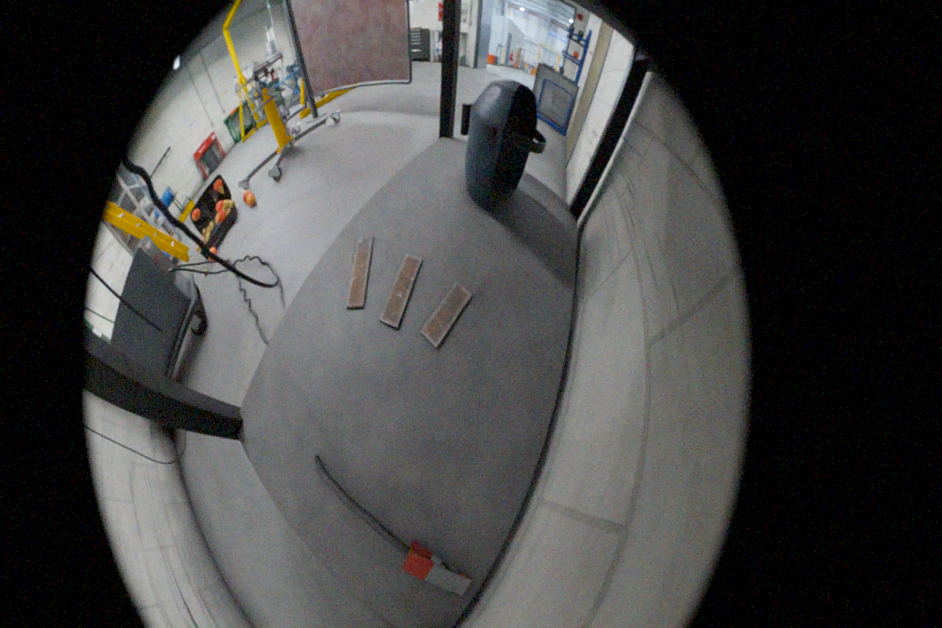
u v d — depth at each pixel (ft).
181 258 2.586
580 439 0.779
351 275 1.272
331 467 0.999
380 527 0.860
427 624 0.754
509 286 1.244
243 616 0.967
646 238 0.442
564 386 1.159
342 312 1.226
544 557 0.622
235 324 2.047
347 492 0.966
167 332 1.290
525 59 25.298
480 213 1.430
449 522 0.919
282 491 0.956
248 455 1.003
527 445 0.996
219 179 2.127
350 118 3.705
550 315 1.189
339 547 0.885
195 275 2.616
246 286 2.205
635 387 0.470
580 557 0.428
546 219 1.450
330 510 0.939
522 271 1.278
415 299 1.229
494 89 0.691
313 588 1.291
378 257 1.325
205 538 1.241
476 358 1.127
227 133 6.471
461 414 1.055
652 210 0.350
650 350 0.405
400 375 1.115
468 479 0.971
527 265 1.293
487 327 1.172
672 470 0.171
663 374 0.307
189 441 1.609
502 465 0.978
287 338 1.201
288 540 1.413
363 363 1.138
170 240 2.129
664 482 0.192
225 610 0.776
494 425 1.033
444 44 0.838
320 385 1.114
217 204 2.352
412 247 1.337
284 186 2.865
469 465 0.988
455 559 0.863
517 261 1.301
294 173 2.978
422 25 5.743
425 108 3.633
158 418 0.334
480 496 0.945
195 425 0.628
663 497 0.176
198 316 1.856
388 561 0.870
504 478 0.960
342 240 1.391
